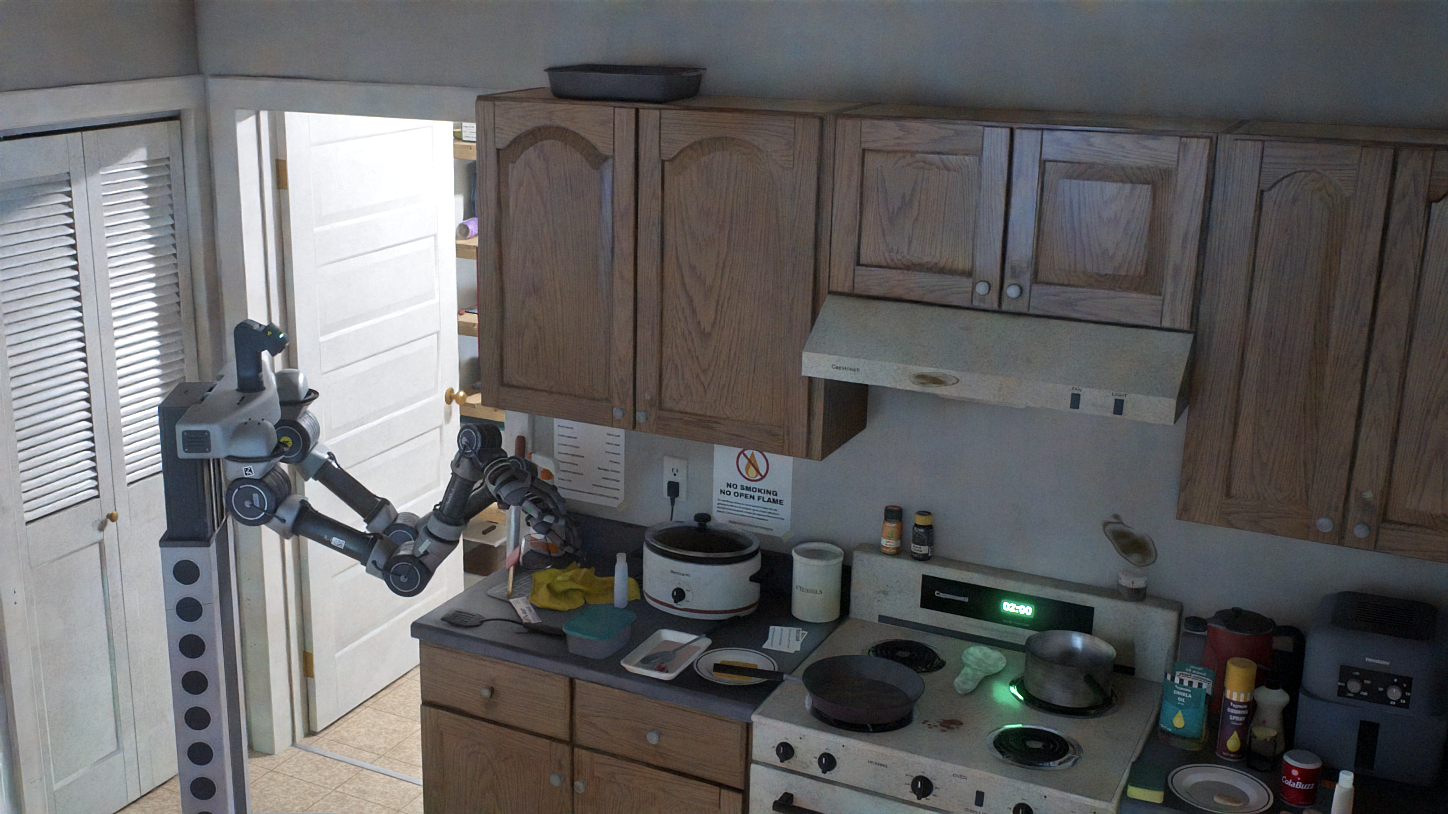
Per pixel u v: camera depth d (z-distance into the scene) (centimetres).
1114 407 298.7
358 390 509.2
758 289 344.2
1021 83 336.8
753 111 336.7
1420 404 284.4
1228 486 305.5
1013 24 334.7
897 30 347.3
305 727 514.3
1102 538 352.2
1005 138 309.6
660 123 346.3
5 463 406.6
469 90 404.2
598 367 369.7
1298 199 286.2
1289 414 296.0
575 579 396.8
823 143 330.6
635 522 413.4
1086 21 327.2
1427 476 286.8
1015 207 311.9
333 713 520.4
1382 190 279.0
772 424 351.5
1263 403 297.8
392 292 518.9
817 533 387.5
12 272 406.6
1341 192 282.9
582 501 420.2
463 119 408.0
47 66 402.5
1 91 391.1
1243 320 295.9
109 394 440.9
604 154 355.1
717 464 396.7
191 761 375.0
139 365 451.0
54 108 404.3
